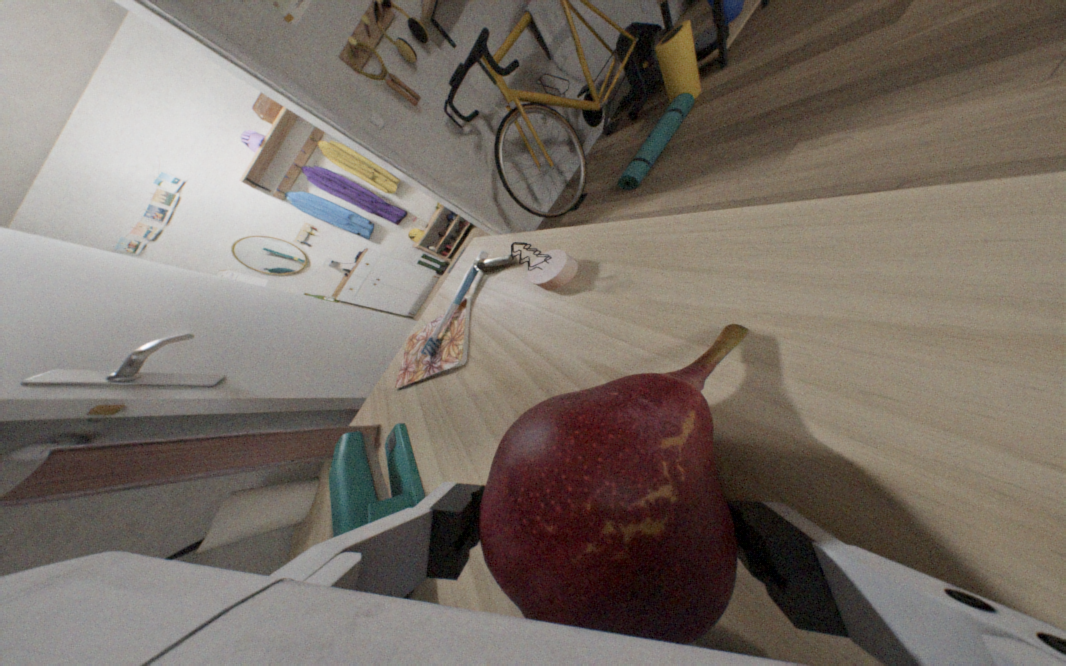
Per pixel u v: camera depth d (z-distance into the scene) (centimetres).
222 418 47.5
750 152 84.8
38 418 27.2
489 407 16.4
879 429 5.9
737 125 93.6
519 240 24.9
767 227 9.5
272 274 226.8
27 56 119.6
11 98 122.5
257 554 30.7
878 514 5.4
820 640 5.2
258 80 83.6
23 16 112.4
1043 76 48.3
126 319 47.0
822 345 7.1
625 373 10.9
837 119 70.4
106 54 143.5
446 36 102.8
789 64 89.6
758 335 8.2
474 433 16.3
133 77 150.9
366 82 95.7
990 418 5.0
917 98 60.1
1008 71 51.8
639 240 13.7
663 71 109.4
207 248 197.5
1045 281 5.3
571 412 6.4
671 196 100.7
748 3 110.3
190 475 18.0
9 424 34.2
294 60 83.8
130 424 40.2
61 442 33.5
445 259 288.0
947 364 5.6
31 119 132.3
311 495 33.9
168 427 42.0
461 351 21.8
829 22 85.9
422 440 20.6
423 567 5.4
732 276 9.6
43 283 49.1
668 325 10.5
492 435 15.0
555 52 103.0
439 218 290.7
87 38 133.6
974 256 6.0
